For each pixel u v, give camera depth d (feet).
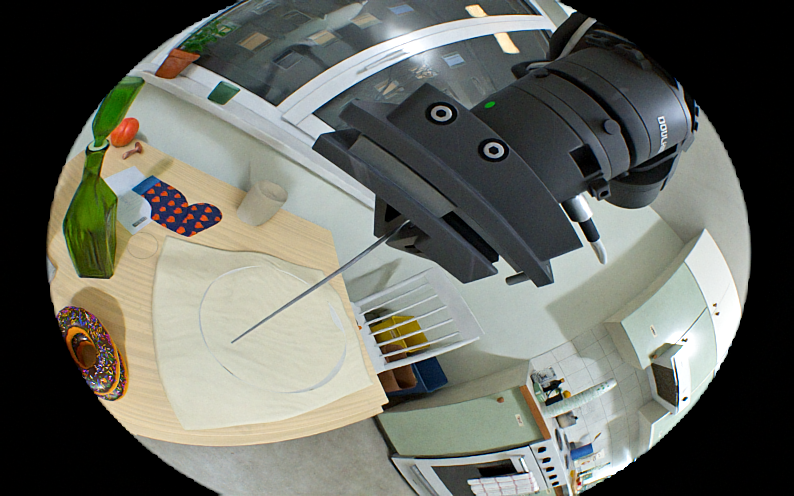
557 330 3.333
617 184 0.199
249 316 0.811
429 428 2.155
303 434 0.565
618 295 2.794
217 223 1.026
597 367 2.372
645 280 2.450
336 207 2.280
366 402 0.948
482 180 0.182
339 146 0.191
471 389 2.831
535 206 0.180
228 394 0.448
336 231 2.612
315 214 2.266
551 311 3.590
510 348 3.716
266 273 1.068
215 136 1.071
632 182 0.170
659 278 2.036
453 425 2.028
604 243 3.365
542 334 3.480
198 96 0.616
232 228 1.121
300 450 1.392
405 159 0.179
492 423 1.784
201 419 0.265
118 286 0.316
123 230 0.412
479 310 4.503
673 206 1.802
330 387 0.847
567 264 3.770
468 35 0.839
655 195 0.180
